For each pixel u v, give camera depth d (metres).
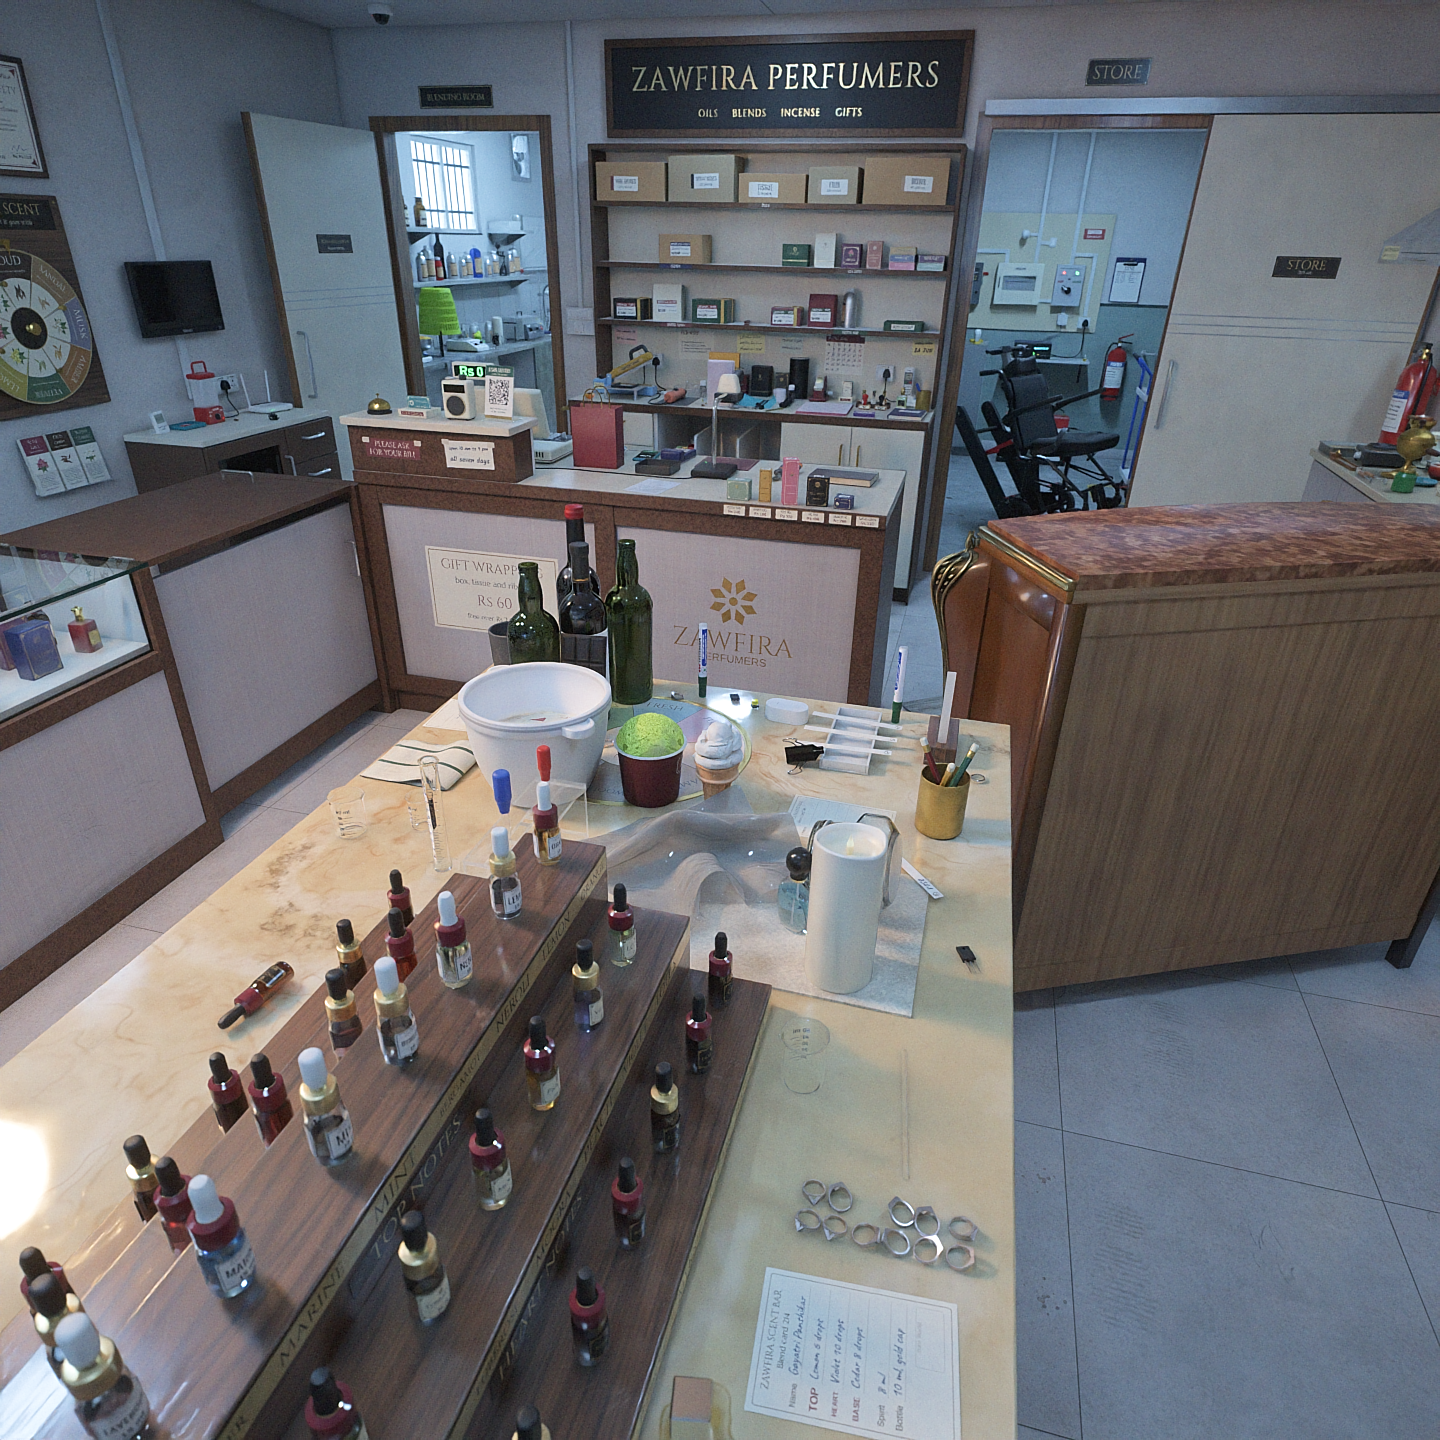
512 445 3.002
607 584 3.146
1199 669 1.868
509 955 0.811
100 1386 0.454
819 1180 0.815
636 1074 0.850
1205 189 4.157
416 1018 0.744
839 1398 0.661
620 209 4.847
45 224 3.531
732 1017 0.942
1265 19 3.899
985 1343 0.697
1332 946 2.351
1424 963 2.457
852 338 4.837
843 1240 0.767
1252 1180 1.875
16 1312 0.703
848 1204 0.795
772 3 4.122
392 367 5.375
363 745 3.384
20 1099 0.874
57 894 2.315
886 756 1.488
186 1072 0.906
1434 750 2.106
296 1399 0.552
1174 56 4.026
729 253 4.807
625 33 4.509
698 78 4.493
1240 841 2.116
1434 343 4.108
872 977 1.036
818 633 3.051
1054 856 2.024
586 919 0.932
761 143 4.372
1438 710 2.051
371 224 5.027
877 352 4.837
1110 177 7.325
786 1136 0.854
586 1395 0.633
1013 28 4.124
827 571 2.949
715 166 4.476
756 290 4.853
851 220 4.599
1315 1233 1.776
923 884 1.183
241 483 3.198
